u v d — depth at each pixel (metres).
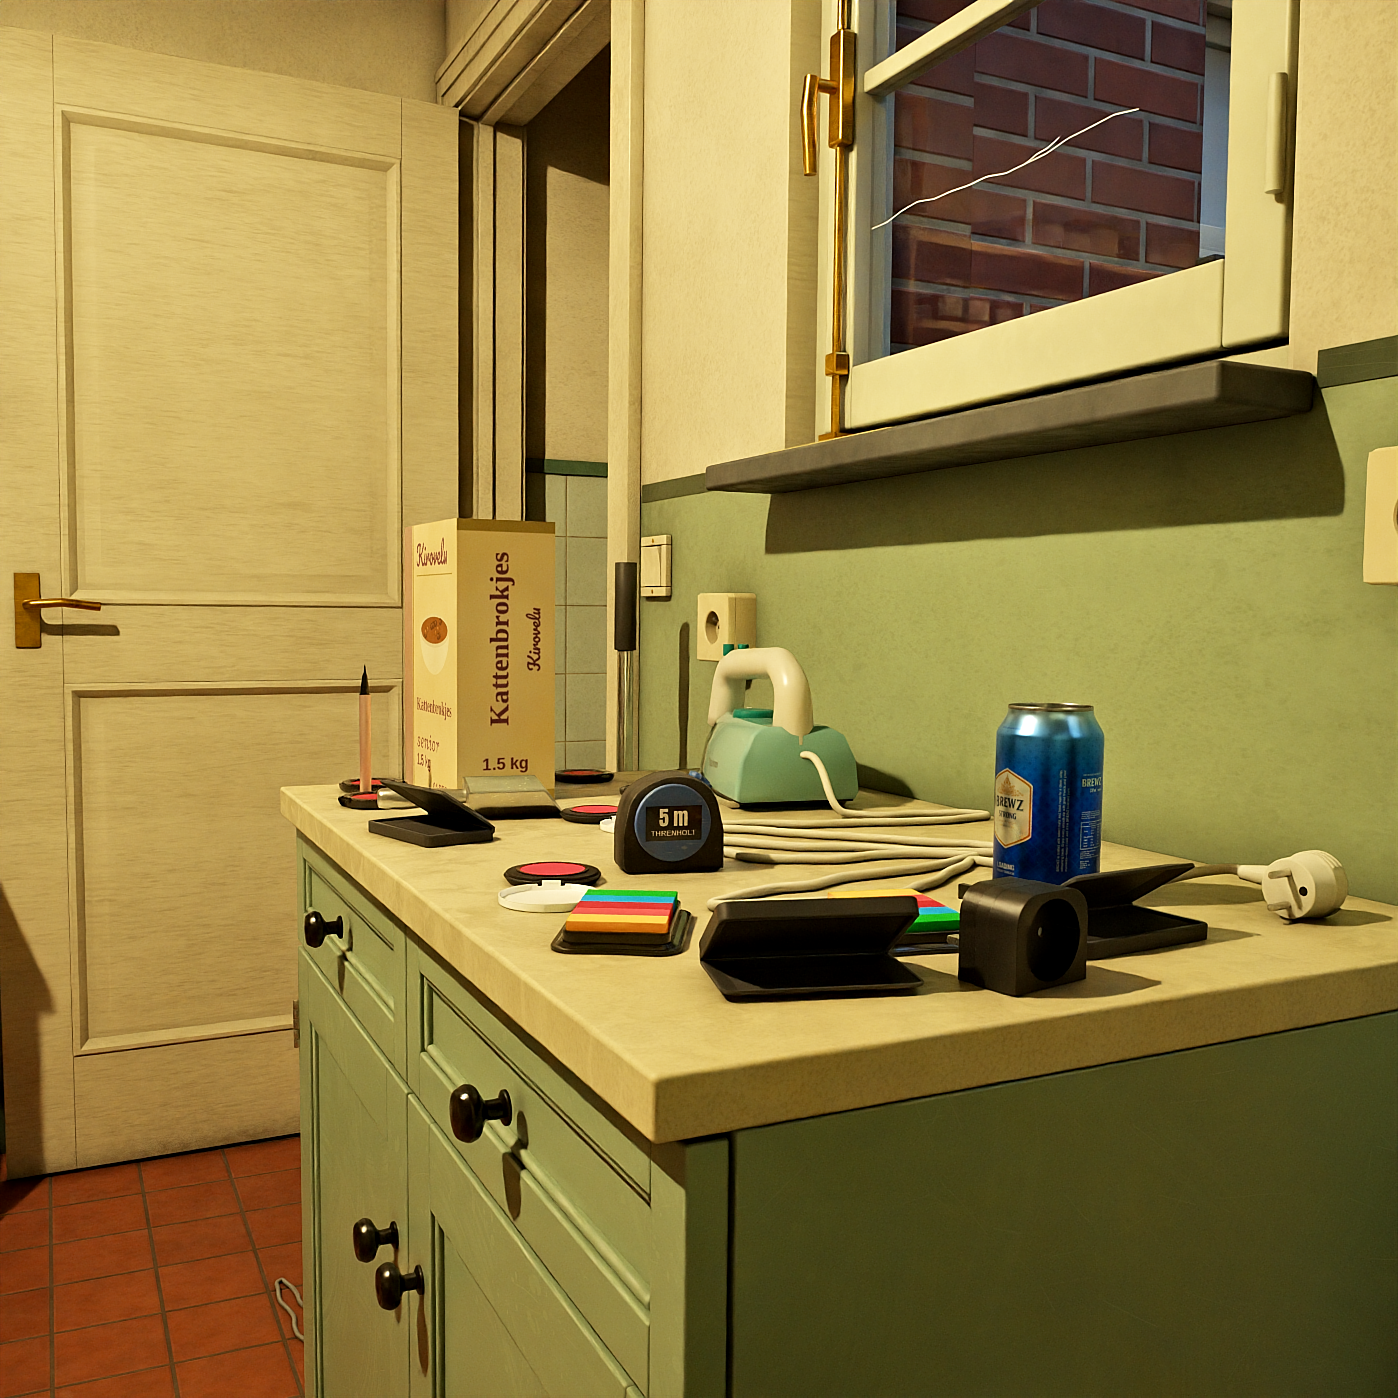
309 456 2.560
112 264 2.377
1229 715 0.957
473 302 2.732
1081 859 0.819
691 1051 0.545
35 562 2.348
